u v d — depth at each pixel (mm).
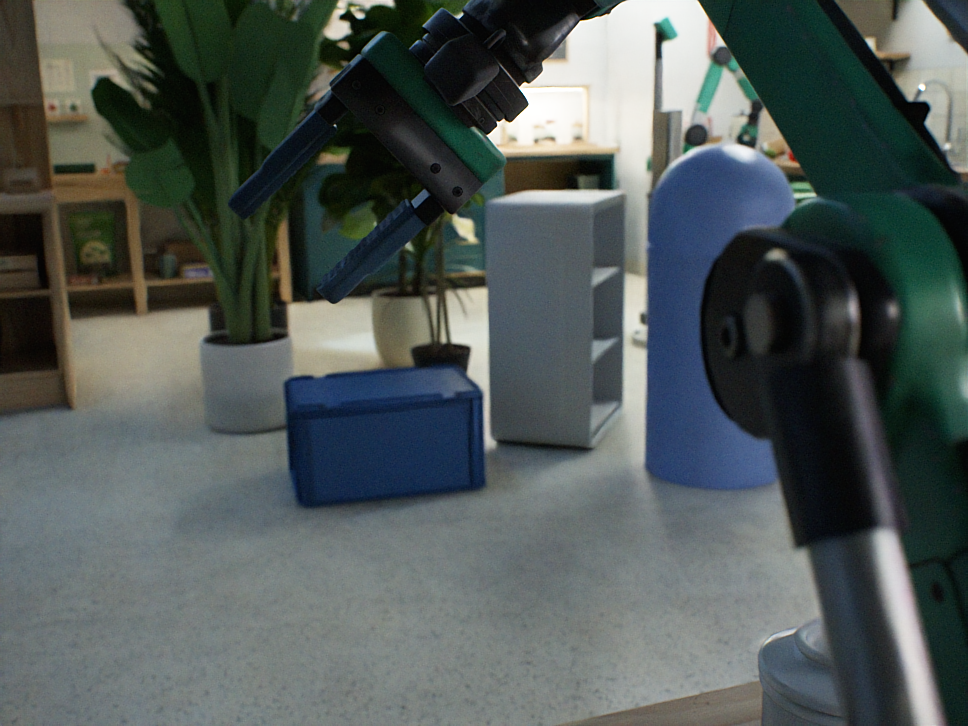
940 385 212
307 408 3192
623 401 4168
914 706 163
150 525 3153
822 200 233
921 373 212
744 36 336
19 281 4370
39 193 4495
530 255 3620
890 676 165
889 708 164
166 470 3641
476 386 3370
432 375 3558
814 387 180
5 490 3479
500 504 3258
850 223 222
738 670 2272
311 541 3008
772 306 186
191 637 2469
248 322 4071
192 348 5548
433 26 458
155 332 5982
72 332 6034
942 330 212
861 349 187
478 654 2363
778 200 3177
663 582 2700
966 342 213
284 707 2169
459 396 3290
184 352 5458
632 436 3902
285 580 2760
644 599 2609
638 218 7545
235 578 2779
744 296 230
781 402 183
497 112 468
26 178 4486
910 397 213
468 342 5544
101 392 4697
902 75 4927
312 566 2842
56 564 2891
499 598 2632
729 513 3146
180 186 3585
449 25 453
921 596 217
